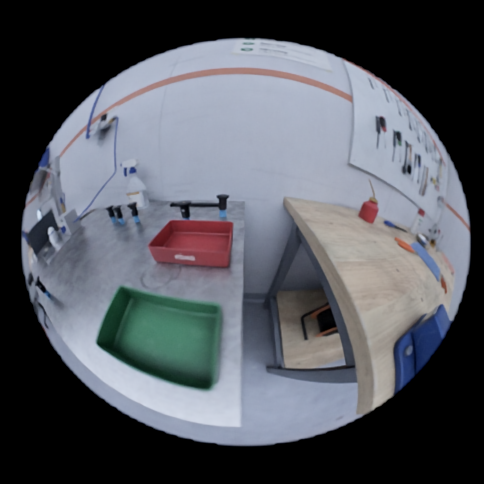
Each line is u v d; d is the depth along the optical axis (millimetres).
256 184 492
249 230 630
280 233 639
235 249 282
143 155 377
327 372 155
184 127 329
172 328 133
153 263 226
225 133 361
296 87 201
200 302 139
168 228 285
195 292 189
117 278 179
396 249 263
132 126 267
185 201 322
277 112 299
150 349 99
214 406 51
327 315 525
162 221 364
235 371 99
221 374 94
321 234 284
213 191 509
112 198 481
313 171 445
